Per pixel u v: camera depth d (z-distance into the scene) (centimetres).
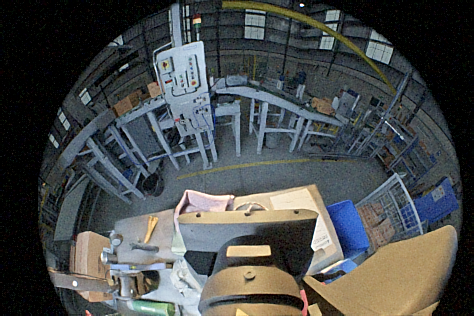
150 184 143.0
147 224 43.1
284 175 170.0
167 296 30.3
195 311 29.3
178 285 31.0
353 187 171.4
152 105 76.7
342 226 103.9
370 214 107.0
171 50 27.7
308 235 9.0
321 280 6.2
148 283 27.0
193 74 53.9
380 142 168.6
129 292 16.7
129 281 18.7
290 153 196.2
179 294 31.6
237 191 153.3
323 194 158.5
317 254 40.1
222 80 72.7
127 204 135.1
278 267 6.2
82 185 82.8
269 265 6.0
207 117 102.8
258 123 243.9
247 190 154.6
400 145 139.4
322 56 318.2
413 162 147.8
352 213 89.4
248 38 337.6
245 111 285.0
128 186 105.6
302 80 599.6
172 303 29.3
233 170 169.9
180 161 178.1
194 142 202.8
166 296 30.2
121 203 134.9
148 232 39.7
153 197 143.8
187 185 155.1
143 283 25.5
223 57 474.9
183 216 8.4
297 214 8.3
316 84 500.7
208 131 127.4
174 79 51.9
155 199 142.4
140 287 23.2
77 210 59.8
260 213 8.7
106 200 134.5
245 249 6.4
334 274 6.4
